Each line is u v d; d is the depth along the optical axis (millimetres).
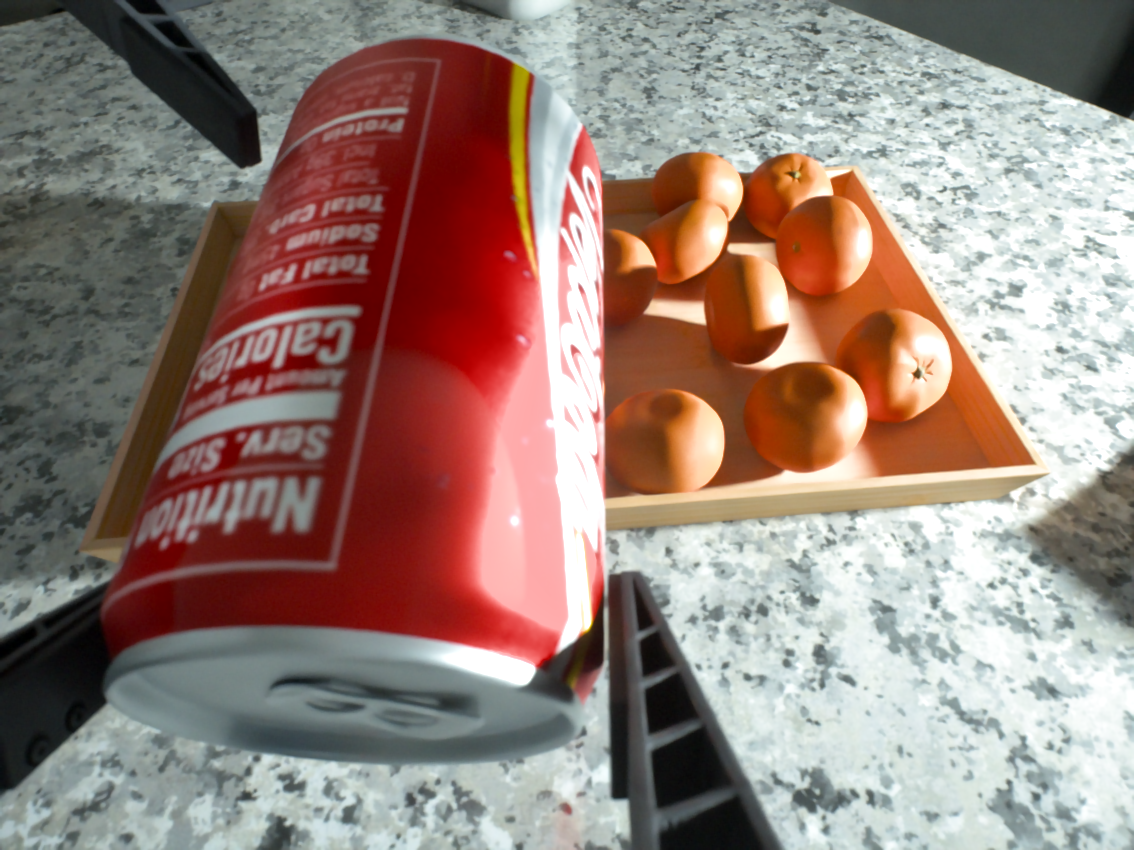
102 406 380
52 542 328
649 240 394
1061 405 375
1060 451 356
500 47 649
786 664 290
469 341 98
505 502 89
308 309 97
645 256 379
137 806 259
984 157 526
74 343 411
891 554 321
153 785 263
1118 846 248
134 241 471
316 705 102
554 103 139
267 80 613
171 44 140
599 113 572
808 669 288
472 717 101
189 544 81
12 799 261
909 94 587
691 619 302
